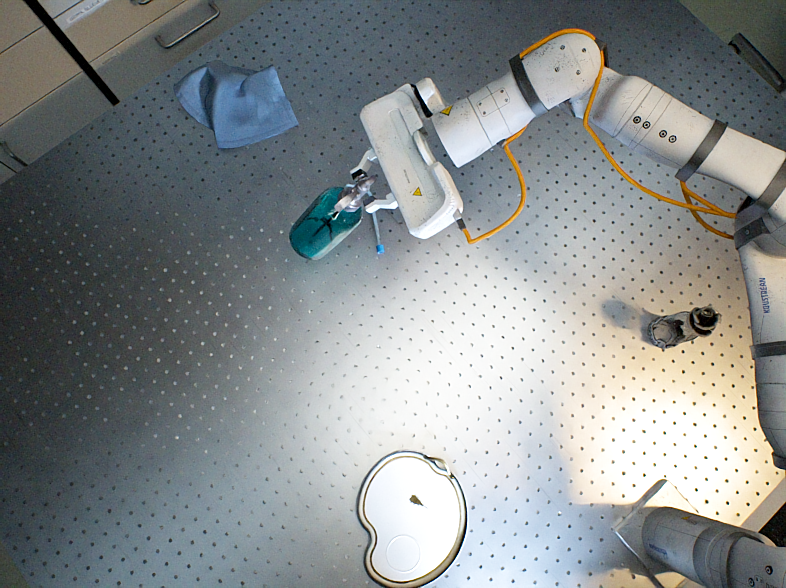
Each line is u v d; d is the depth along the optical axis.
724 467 0.860
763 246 0.602
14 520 0.821
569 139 0.988
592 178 0.971
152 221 0.937
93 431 0.859
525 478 0.851
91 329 0.892
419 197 0.668
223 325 0.897
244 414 0.865
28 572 0.805
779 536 1.530
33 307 0.898
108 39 1.168
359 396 0.875
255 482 0.842
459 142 0.642
